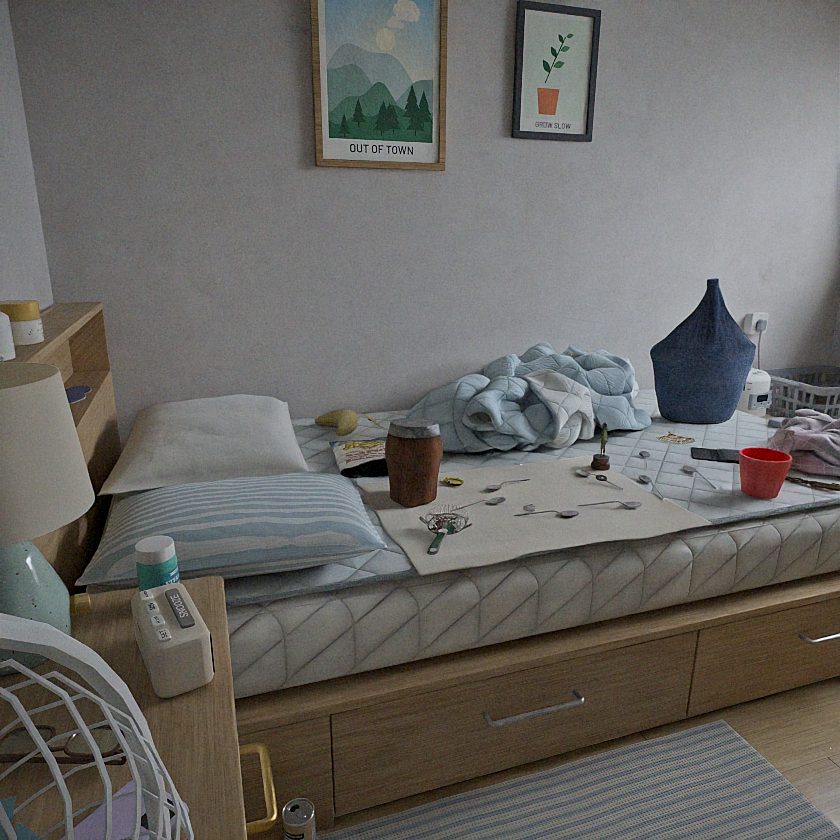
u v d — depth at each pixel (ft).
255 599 3.545
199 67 5.941
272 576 3.741
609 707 4.416
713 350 6.523
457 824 3.916
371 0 6.217
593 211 7.616
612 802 4.076
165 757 2.088
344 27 6.204
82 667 0.715
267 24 6.025
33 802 1.922
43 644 0.633
